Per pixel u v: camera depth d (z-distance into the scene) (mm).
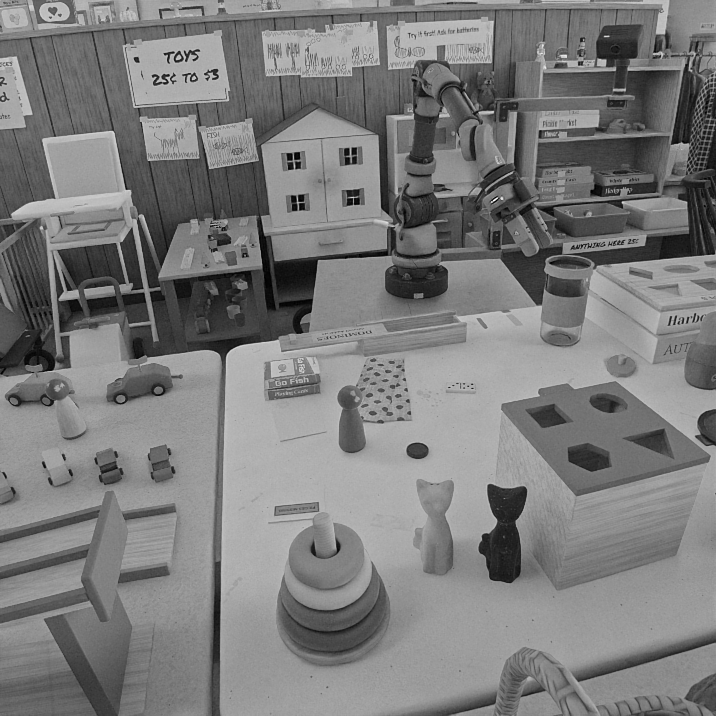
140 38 2700
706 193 1743
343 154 2858
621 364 934
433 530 566
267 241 2939
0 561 440
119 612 512
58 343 2688
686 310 922
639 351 975
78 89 2748
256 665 505
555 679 236
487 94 3047
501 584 571
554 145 3368
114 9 4697
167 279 2318
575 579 557
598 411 597
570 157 3423
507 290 1455
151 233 3158
